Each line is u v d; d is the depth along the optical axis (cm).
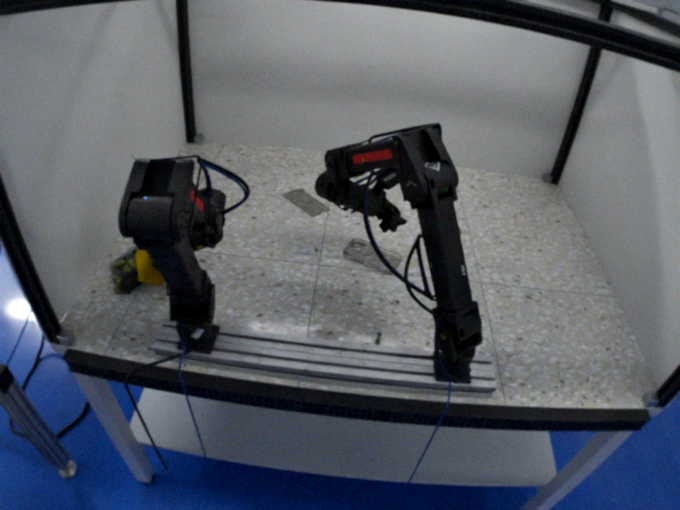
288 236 122.2
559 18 41.3
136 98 116.6
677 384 78.2
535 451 131.7
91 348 88.7
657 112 95.6
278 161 153.6
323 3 129.0
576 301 109.3
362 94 147.2
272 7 131.0
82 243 99.8
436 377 84.3
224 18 134.1
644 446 155.3
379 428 137.5
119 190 115.5
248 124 157.9
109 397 107.4
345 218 130.2
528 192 150.2
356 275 112.0
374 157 82.6
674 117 88.6
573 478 108.9
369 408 83.9
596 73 127.8
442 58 136.3
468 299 78.7
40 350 172.1
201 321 82.6
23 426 111.8
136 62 112.3
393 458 129.6
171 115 143.3
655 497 137.9
